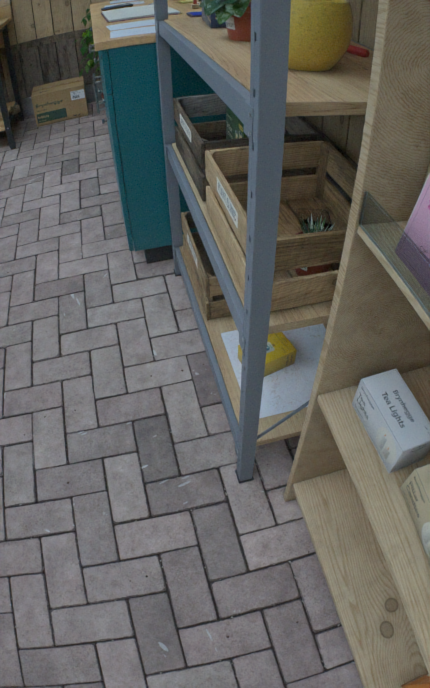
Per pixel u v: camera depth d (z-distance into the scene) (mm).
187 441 1339
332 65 640
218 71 643
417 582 595
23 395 1445
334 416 796
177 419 1387
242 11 715
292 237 753
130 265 1856
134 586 1059
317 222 864
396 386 743
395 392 735
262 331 803
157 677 903
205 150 1017
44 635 957
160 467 1284
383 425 709
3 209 2218
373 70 407
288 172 1115
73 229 2046
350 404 812
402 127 455
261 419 1218
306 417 902
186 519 1182
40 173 2463
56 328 1638
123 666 918
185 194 1201
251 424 1028
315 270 889
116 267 1851
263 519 1179
